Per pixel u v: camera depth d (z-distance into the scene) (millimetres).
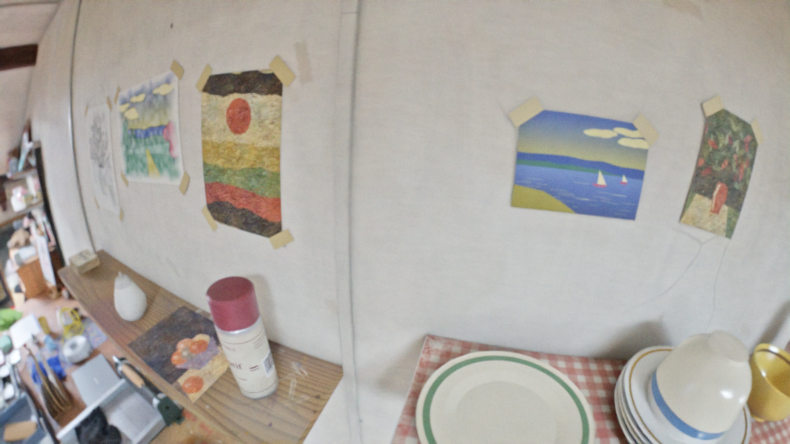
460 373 303
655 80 219
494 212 312
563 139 266
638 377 248
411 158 316
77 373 678
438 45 270
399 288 375
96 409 511
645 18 198
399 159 320
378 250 364
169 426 638
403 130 308
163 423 623
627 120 243
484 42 257
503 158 292
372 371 444
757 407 142
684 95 212
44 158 788
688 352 196
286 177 365
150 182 457
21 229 1065
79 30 420
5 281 1231
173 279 537
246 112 348
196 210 437
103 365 799
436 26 263
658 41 202
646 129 236
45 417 386
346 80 294
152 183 458
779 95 151
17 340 571
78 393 609
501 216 312
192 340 438
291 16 292
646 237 272
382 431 506
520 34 245
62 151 632
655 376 230
